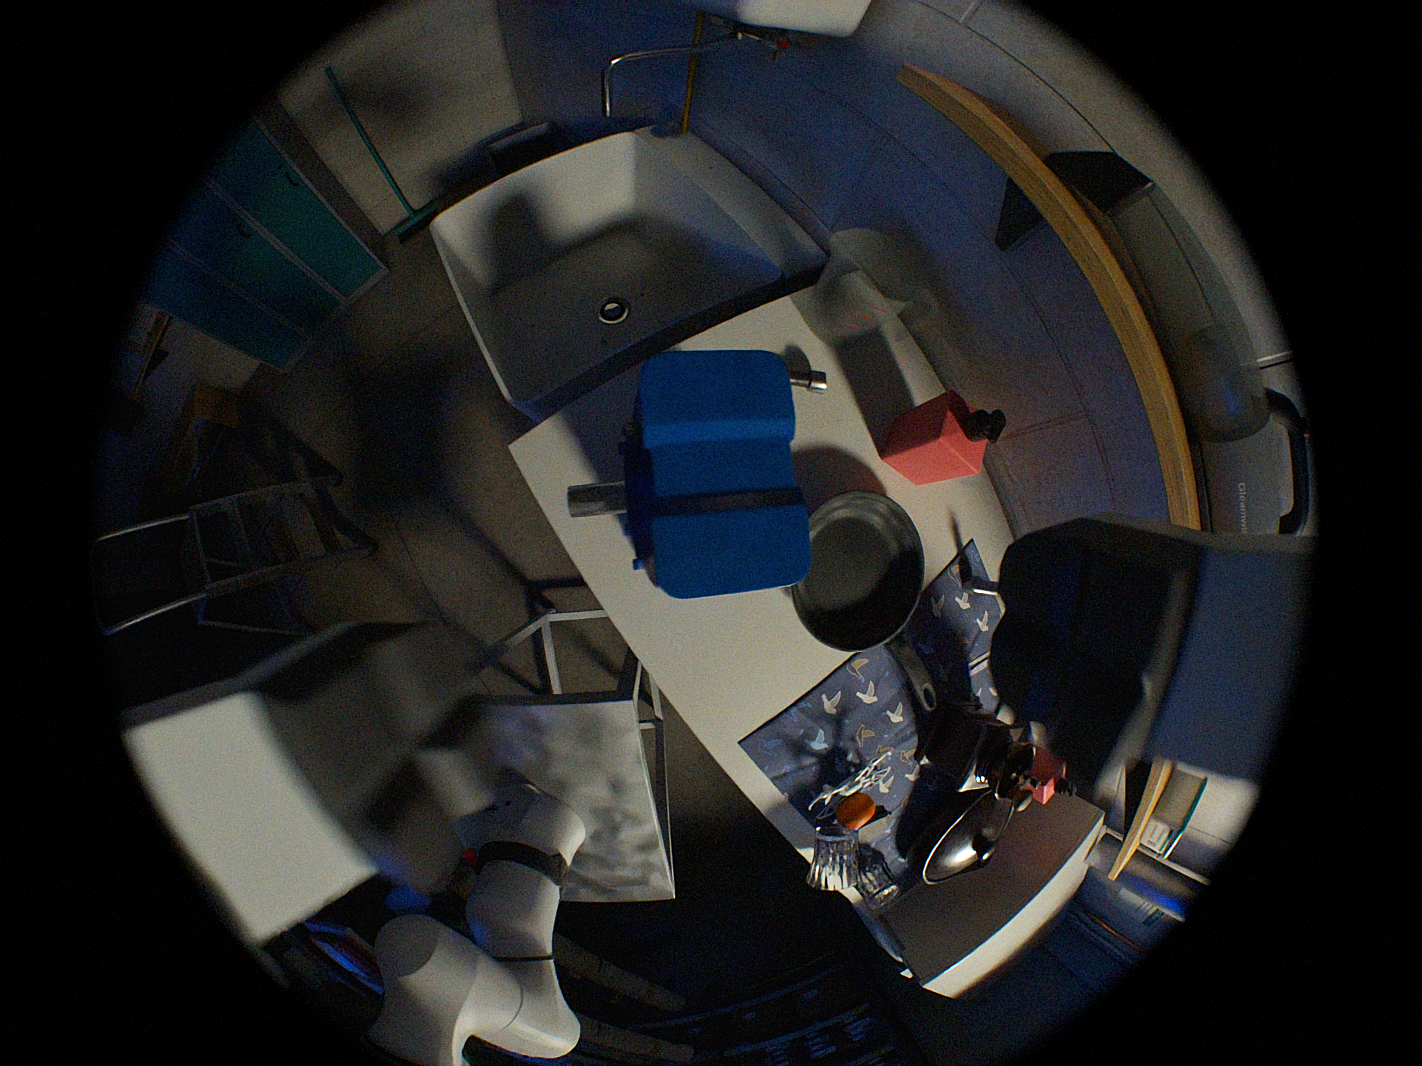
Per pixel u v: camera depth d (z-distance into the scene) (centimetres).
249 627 64.5
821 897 138.5
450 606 122.5
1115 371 20.9
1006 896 33.5
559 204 59.9
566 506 42.3
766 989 133.3
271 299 65.3
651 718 131.0
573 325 76.8
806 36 16.6
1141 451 21.6
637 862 45.1
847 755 45.9
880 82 18.3
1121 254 10.4
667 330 49.4
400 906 72.3
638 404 25.7
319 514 96.8
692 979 127.5
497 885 25.1
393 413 120.0
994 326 34.4
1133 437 22.1
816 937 138.2
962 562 48.7
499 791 42.1
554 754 44.4
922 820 46.2
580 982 75.2
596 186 60.1
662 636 43.3
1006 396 39.2
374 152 58.2
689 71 32.4
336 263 85.3
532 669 126.1
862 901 46.5
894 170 29.5
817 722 45.4
